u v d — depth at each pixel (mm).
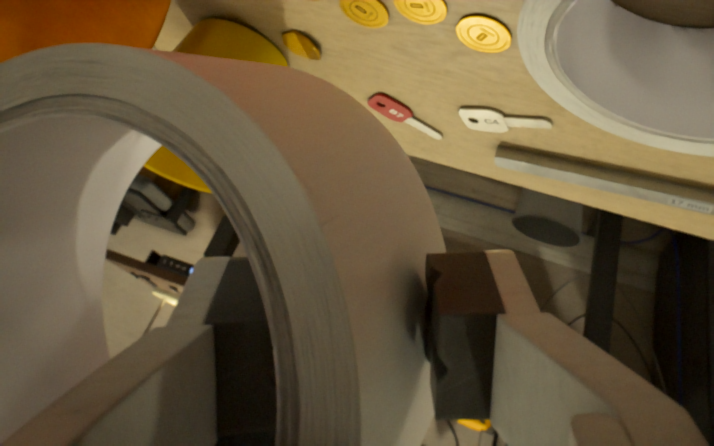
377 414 74
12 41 216
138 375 67
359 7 261
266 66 115
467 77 281
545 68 176
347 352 71
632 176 300
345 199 84
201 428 76
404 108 324
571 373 68
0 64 96
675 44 203
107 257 1590
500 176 358
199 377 74
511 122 297
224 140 80
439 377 81
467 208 2368
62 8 229
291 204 76
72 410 62
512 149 322
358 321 73
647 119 184
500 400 80
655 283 2138
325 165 85
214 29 306
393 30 270
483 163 351
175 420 71
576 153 304
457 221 2340
